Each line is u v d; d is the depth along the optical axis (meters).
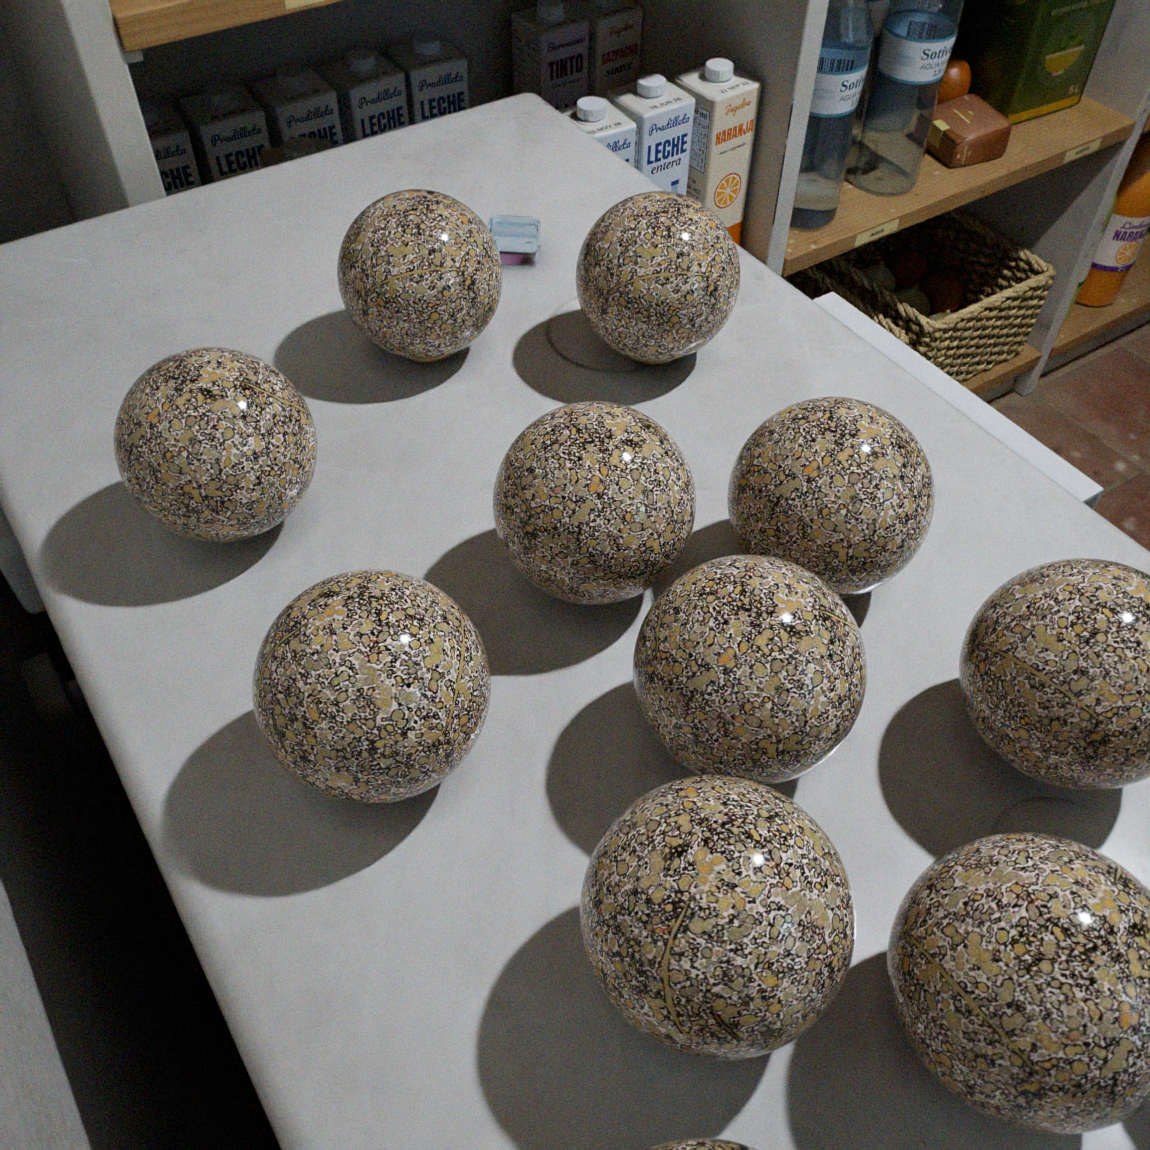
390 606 0.434
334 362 0.695
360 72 1.218
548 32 1.296
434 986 0.436
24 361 0.694
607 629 0.555
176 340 0.709
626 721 0.519
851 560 0.504
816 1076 0.415
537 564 0.510
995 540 0.598
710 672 0.429
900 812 0.488
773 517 0.508
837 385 0.683
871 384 0.684
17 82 1.116
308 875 0.467
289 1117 0.406
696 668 0.432
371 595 0.436
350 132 1.244
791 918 0.357
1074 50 1.545
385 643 0.423
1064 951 0.344
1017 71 1.532
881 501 0.494
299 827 0.482
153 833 0.484
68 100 0.900
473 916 0.455
